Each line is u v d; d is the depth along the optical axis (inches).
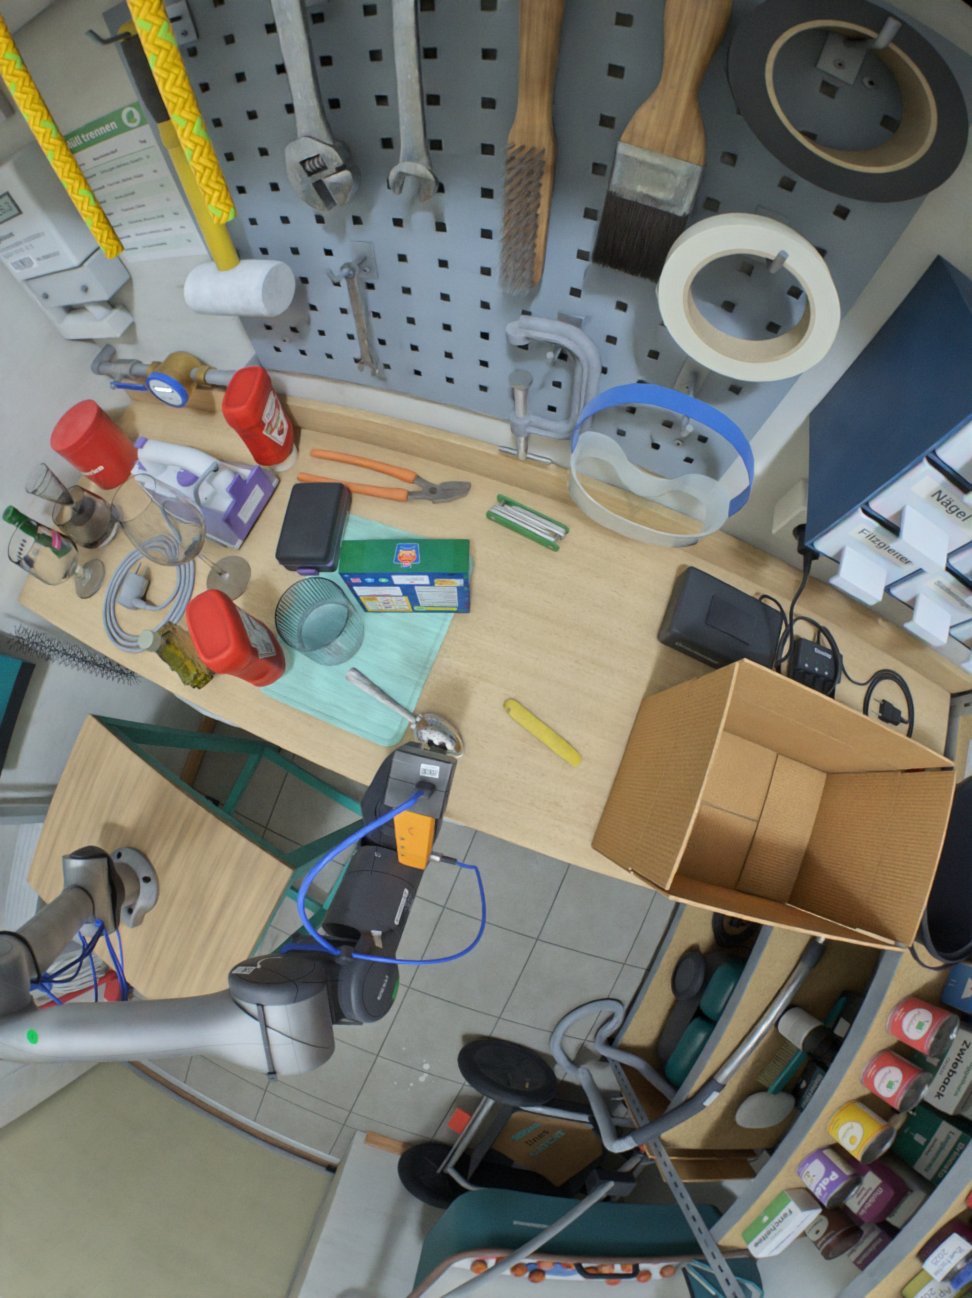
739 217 6.29
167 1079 46.47
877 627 20.80
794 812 20.64
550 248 10.68
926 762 13.44
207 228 10.12
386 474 24.87
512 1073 41.68
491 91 6.04
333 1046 9.96
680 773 14.55
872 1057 16.46
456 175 8.93
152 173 9.46
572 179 8.16
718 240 6.74
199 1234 23.12
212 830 23.47
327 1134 45.36
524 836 21.25
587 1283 20.14
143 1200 24.14
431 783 12.69
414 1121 46.06
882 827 15.44
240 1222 27.72
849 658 22.53
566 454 21.47
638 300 11.38
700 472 17.68
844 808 18.55
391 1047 48.72
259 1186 35.25
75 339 20.11
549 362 12.63
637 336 12.75
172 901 22.62
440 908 52.58
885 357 8.09
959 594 9.24
